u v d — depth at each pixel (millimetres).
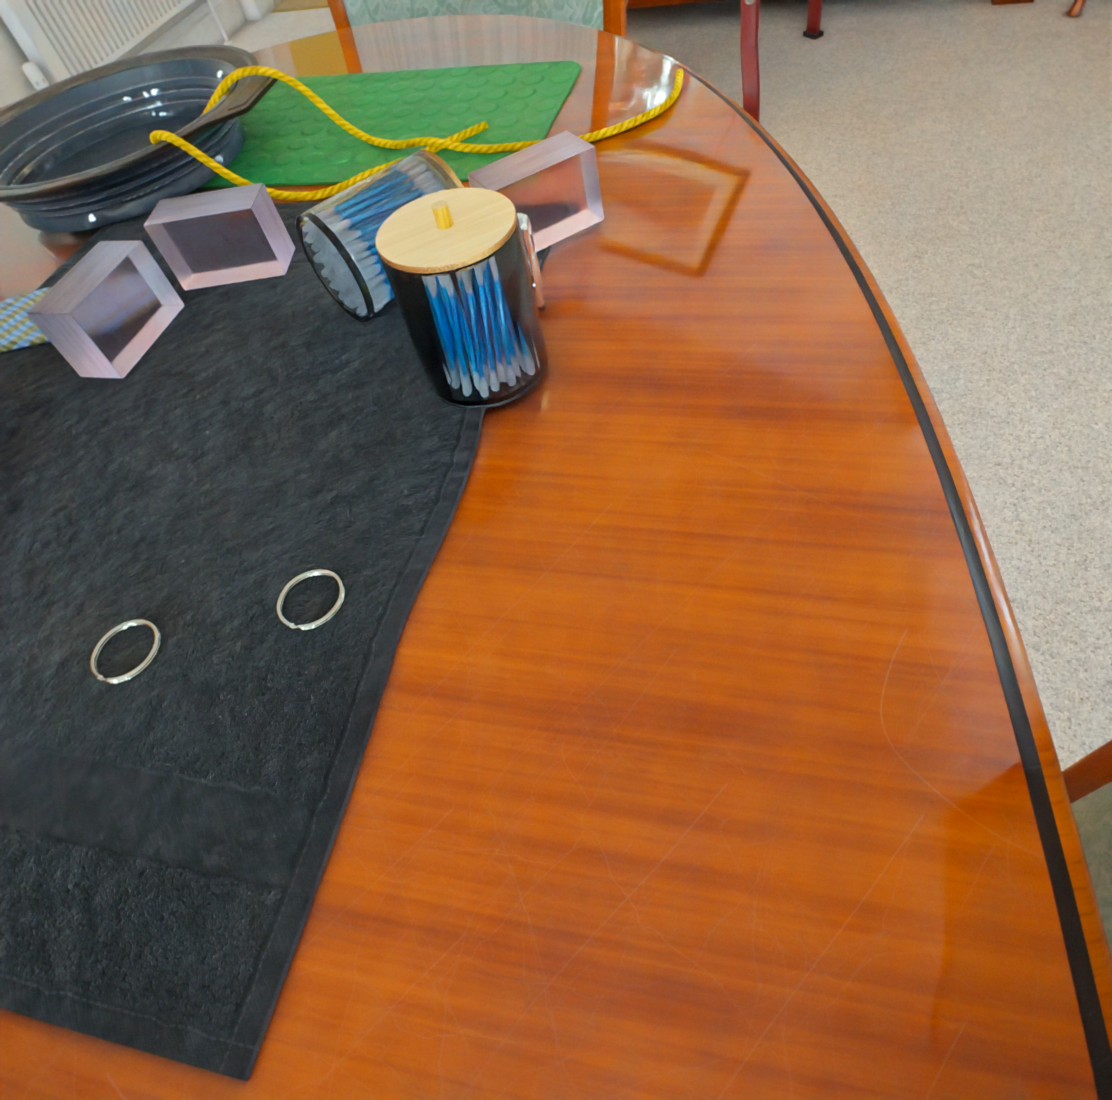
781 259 454
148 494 399
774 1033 223
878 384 379
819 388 383
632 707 292
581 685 301
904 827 252
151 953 257
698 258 467
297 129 671
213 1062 235
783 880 247
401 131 637
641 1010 231
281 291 504
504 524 357
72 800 297
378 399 420
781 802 263
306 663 320
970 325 1488
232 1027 240
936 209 1744
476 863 264
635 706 292
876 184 1842
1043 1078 208
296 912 259
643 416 388
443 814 276
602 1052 226
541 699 299
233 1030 240
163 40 2938
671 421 383
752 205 495
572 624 318
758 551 328
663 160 548
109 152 693
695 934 241
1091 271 1538
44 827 291
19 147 670
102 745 310
